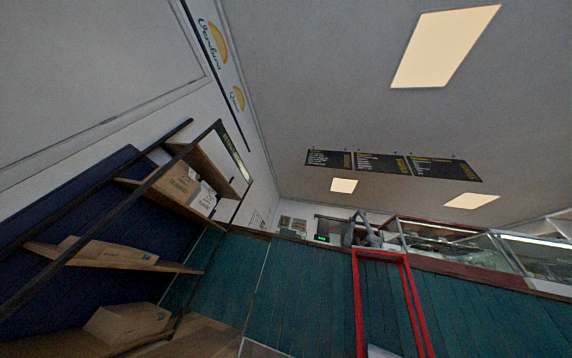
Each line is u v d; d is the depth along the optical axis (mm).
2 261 542
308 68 1614
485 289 1044
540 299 986
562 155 1738
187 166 1058
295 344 951
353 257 1007
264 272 1245
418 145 2057
